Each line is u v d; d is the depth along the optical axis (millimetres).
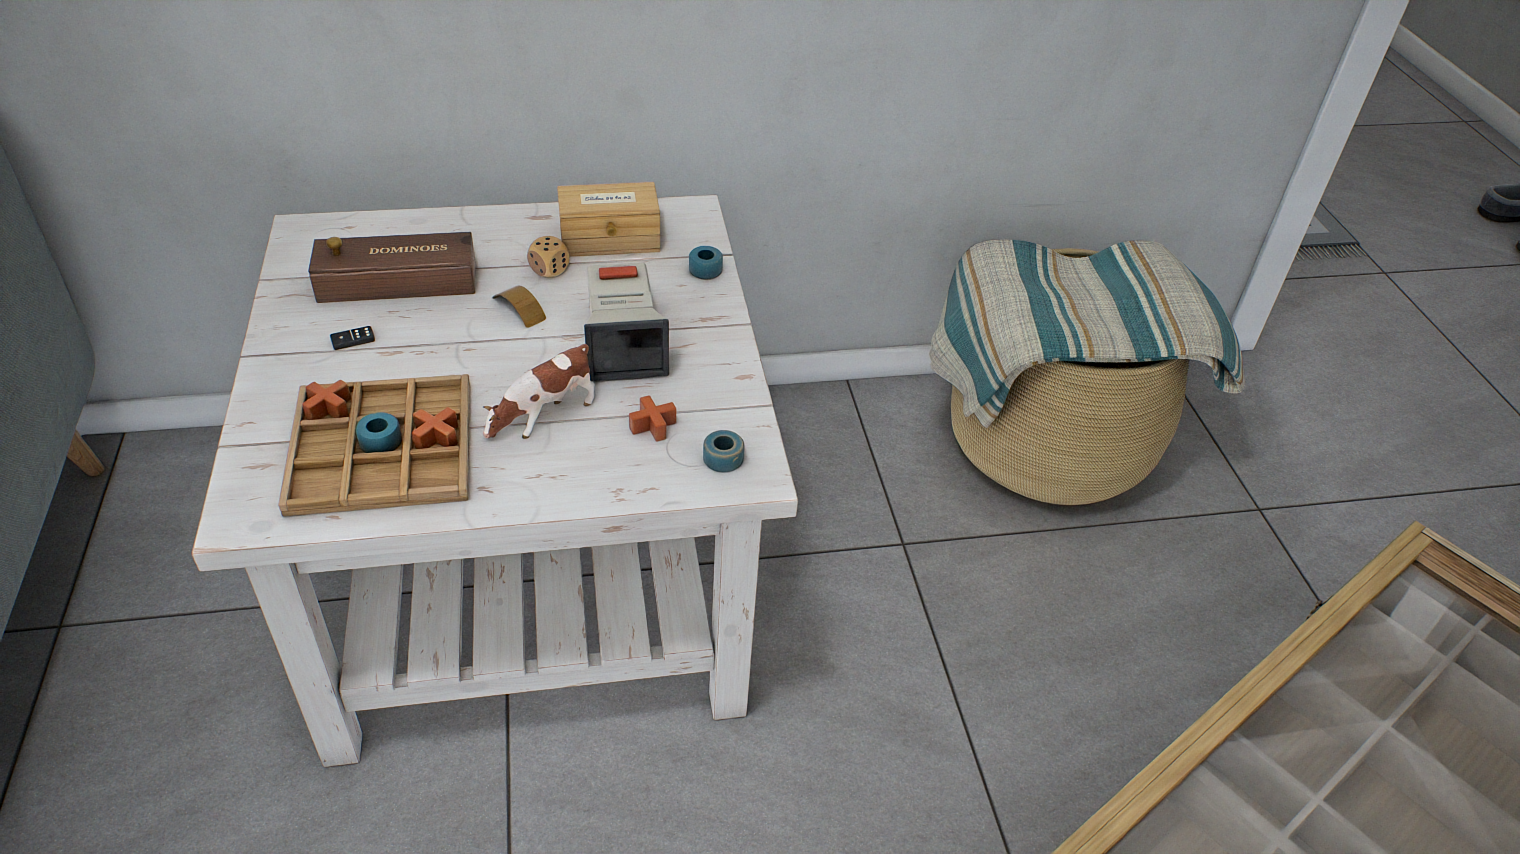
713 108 1650
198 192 1603
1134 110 1774
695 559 1521
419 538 1146
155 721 1475
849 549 1754
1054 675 1602
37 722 1464
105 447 1824
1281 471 1930
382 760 1452
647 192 1506
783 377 2014
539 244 1447
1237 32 1711
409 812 1403
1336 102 1814
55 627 1573
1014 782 1477
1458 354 2195
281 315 1380
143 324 1732
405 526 1148
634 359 1310
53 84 1468
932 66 1664
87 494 1750
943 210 1841
